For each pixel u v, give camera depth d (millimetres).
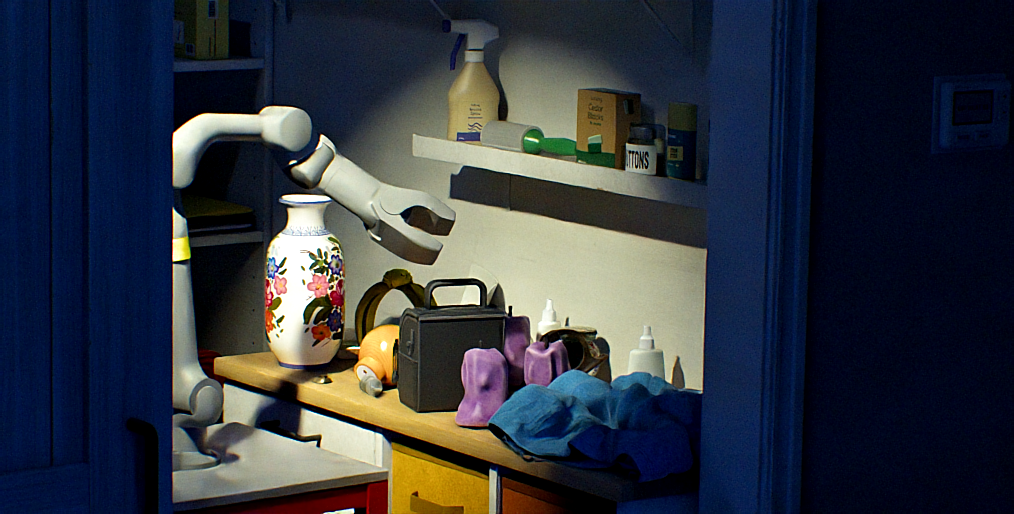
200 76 5726
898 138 4092
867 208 4074
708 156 4377
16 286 3243
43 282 3263
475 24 4887
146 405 3344
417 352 4485
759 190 3970
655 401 4157
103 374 3305
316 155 4463
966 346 4229
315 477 4315
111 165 3276
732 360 4042
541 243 4896
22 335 3256
